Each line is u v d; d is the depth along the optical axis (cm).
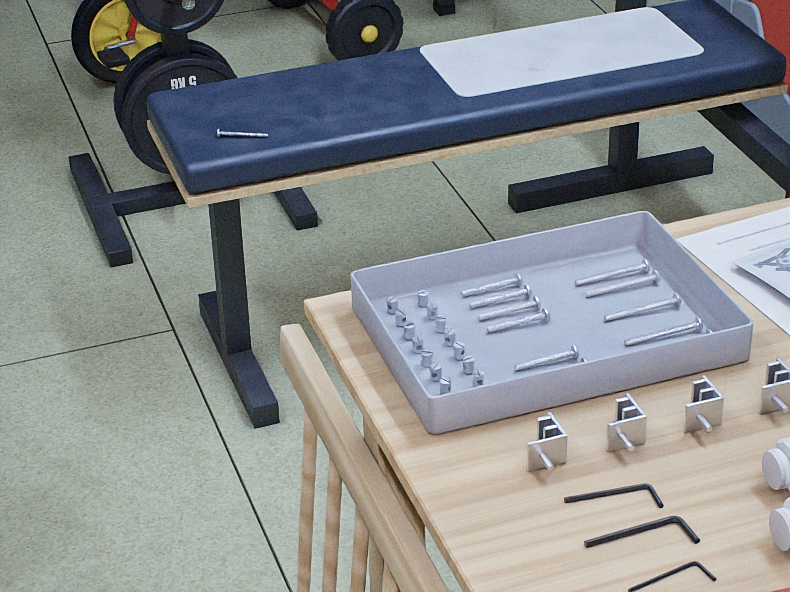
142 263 310.0
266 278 304.9
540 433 143.3
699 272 159.3
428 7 399.4
